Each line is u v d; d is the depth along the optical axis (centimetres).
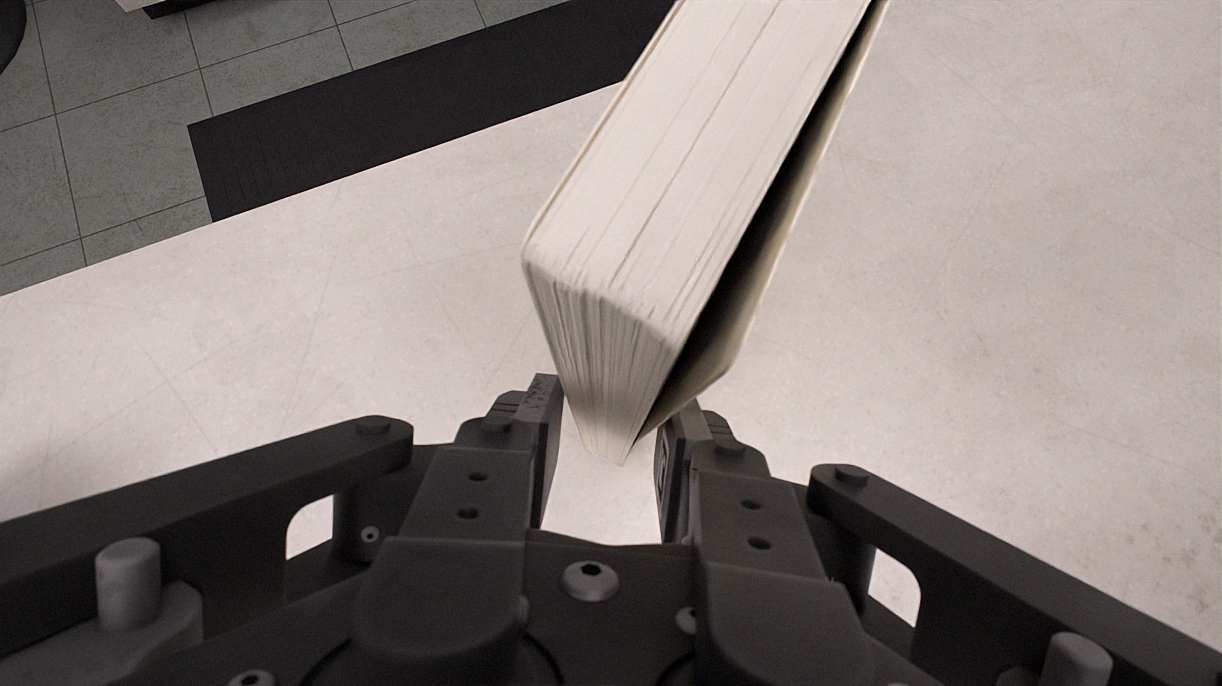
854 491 9.4
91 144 131.8
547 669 5.3
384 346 27.3
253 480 7.8
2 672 5.5
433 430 26.3
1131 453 26.5
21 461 25.8
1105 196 29.8
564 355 9.5
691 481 9.7
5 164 130.2
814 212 29.3
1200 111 31.1
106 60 137.4
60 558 5.9
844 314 28.0
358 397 26.7
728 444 10.4
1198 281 28.7
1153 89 31.4
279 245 28.5
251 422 26.3
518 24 140.4
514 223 28.9
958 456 26.4
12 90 135.0
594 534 25.3
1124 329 28.0
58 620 6.0
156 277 28.0
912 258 28.8
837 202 29.5
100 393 26.6
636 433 13.0
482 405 26.7
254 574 7.7
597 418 14.9
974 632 7.5
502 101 134.8
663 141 6.5
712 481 8.0
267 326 27.5
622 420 12.8
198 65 137.4
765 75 6.7
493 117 133.7
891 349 27.6
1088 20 32.5
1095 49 32.0
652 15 141.4
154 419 26.3
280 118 132.8
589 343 8.0
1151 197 29.8
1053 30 32.3
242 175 129.2
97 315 27.5
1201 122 30.9
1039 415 26.9
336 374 26.9
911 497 9.4
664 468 12.4
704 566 5.8
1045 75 31.6
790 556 6.4
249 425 26.3
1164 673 6.0
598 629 5.9
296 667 5.1
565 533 25.3
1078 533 25.6
